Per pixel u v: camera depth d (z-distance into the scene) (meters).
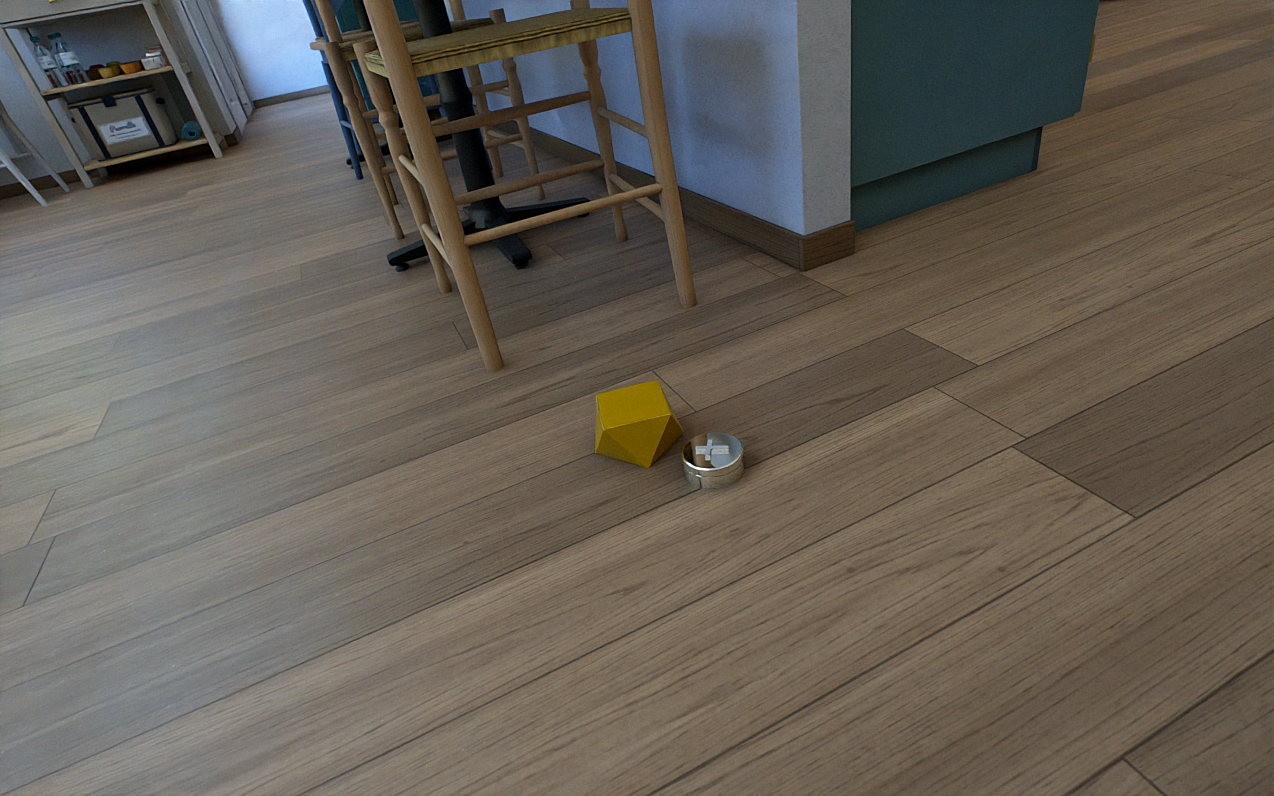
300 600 0.711
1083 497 0.656
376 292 1.462
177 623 0.711
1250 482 0.638
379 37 0.848
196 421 1.091
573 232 1.589
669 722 0.531
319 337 1.302
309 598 0.711
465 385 1.047
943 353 0.907
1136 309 0.921
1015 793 0.450
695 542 0.689
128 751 0.589
